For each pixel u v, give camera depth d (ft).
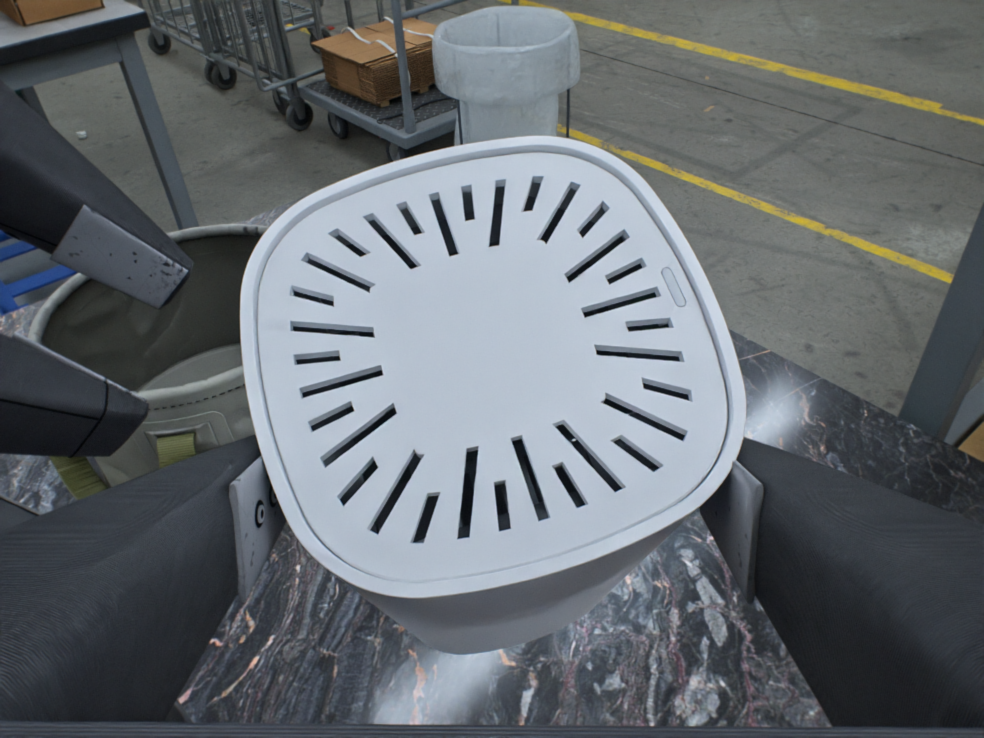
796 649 0.346
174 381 1.999
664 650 1.344
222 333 2.072
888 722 0.264
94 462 1.793
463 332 0.471
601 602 1.424
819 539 0.328
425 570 0.415
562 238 0.496
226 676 1.361
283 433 0.448
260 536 0.434
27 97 8.857
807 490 0.368
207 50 11.909
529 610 0.564
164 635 0.315
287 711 1.305
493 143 0.521
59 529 0.322
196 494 0.372
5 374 0.486
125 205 0.669
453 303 0.479
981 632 0.237
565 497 0.429
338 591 1.480
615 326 0.470
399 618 0.557
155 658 0.307
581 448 0.578
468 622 0.556
